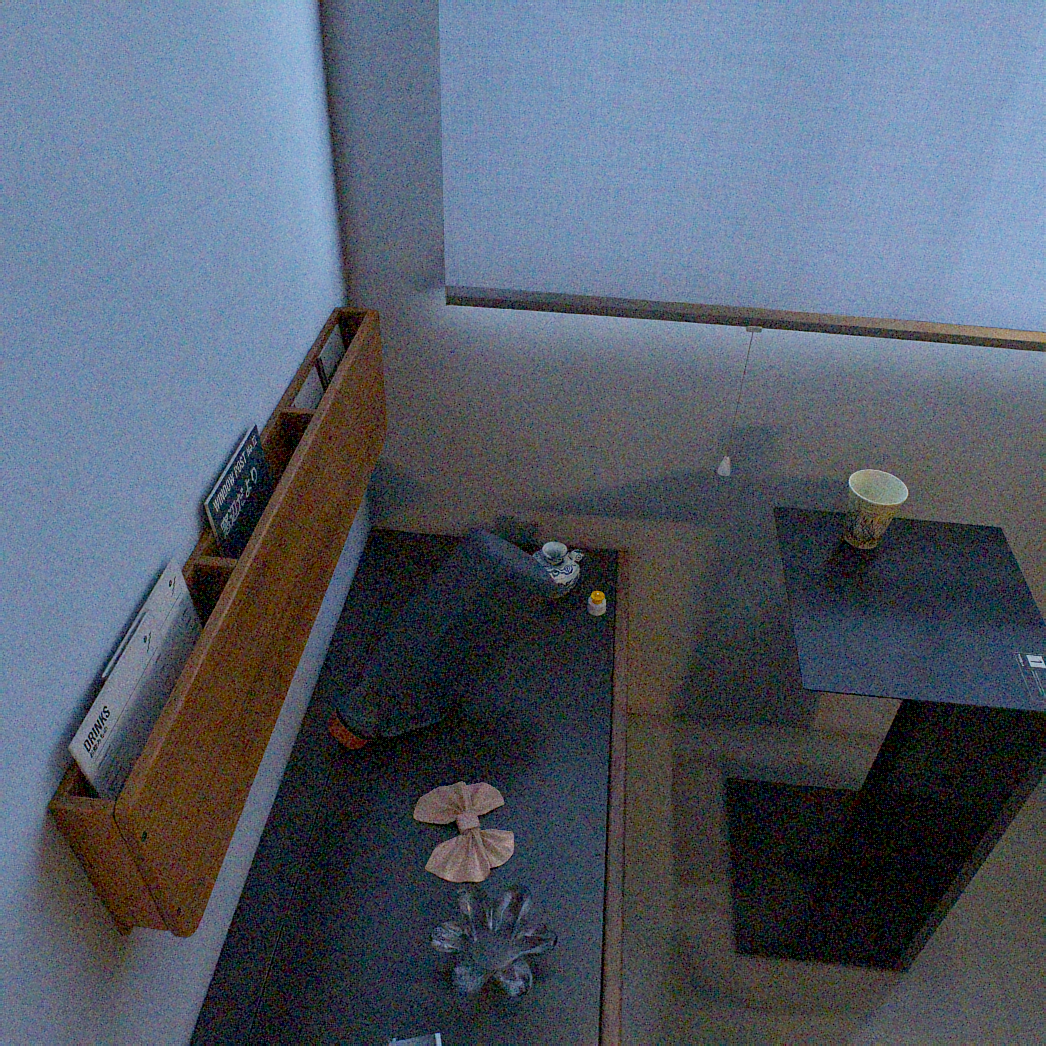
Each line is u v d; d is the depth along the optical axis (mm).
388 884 1123
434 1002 1013
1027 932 1556
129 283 719
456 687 1271
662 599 1704
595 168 1141
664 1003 1455
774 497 1526
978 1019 1439
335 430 1129
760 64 1043
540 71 1074
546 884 1130
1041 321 1205
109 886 731
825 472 1483
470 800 1209
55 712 664
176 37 753
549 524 1615
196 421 871
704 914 1577
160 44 727
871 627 1161
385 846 1164
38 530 624
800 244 1176
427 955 1055
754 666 1795
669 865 1649
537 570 1250
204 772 795
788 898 1594
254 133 945
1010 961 1516
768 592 1665
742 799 1753
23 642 617
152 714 779
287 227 1075
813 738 1881
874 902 1590
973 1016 1443
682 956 1517
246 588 864
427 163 1228
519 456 1527
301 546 1029
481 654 1253
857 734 1892
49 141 593
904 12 991
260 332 1020
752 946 1524
